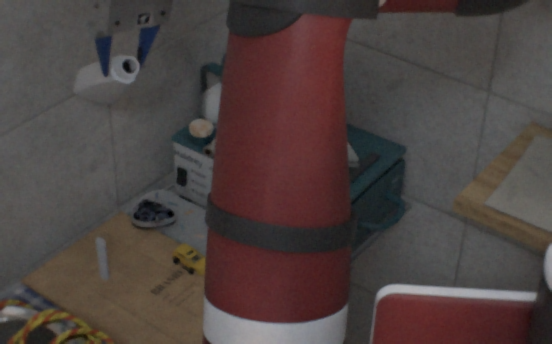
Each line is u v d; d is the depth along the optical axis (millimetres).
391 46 1516
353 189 1454
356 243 1515
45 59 1338
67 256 1453
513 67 1396
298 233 656
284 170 645
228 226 669
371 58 1552
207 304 707
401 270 1742
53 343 1167
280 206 652
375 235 1545
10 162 1361
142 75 1524
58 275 1419
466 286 1662
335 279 686
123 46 1460
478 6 690
